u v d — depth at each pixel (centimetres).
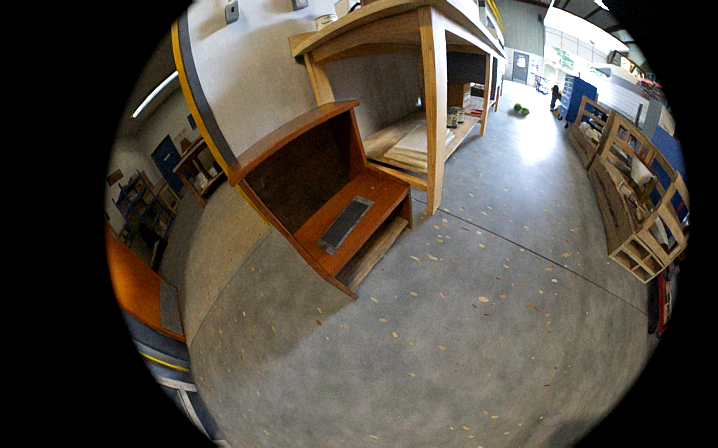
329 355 45.2
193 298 53.1
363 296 60.8
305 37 43.3
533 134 139.4
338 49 43.7
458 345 44.3
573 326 33.0
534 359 32.0
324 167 65.6
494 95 191.4
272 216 39.8
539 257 58.7
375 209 52.8
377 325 52.9
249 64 33.4
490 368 35.7
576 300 39.7
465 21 28.7
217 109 32.9
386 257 71.1
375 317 54.9
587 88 86.1
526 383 26.3
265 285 65.2
